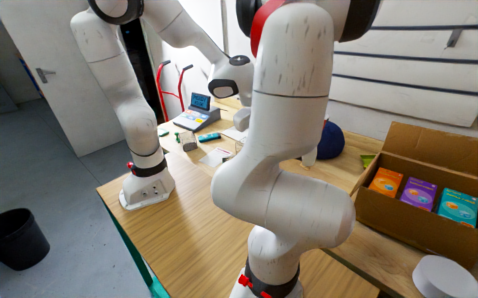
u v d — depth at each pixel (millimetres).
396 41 894
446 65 831
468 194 769
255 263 472
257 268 475
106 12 547
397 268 668
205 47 817
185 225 798
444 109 885
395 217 702
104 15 551
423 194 745
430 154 794
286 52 282
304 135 317
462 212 681
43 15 2243
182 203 887
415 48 866
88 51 619
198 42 784
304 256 677
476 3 733
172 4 634
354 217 354
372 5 312
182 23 661
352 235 765
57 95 2527
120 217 846
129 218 839
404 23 857
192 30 690
